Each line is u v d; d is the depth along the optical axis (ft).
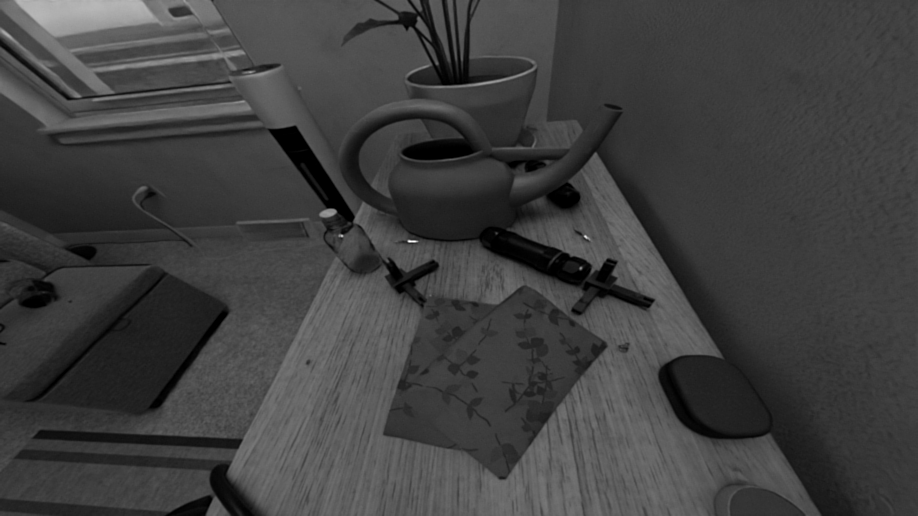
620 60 1.429
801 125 0.614
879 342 0.508
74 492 2.766
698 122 0.918
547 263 0.985
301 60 3.004
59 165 4.303
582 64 2.004
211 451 2.900
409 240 1.237
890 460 0.502
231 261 5.021
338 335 0.952
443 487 0.643
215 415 3.165
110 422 3.227
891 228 0.483
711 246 0.894
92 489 2.769
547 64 2.945
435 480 0.653
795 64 0.618
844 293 0.555
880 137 0.490
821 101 0.574
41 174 4.467
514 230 1.236
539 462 0.658
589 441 0.676
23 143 4.001
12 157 4.213
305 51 2.934
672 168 1.066
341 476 0.677
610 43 1.532
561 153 1.000
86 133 3.775
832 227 0.568
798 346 0.648
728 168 0.811
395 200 1.135
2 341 2.623
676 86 1.015
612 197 1.331
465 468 0.664
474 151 0.983
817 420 0.617
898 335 0.483
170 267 5.073
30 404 2.601
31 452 3.069
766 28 0.677
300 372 0.872
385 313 0.996
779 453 0.627
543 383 0.737
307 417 0.778
